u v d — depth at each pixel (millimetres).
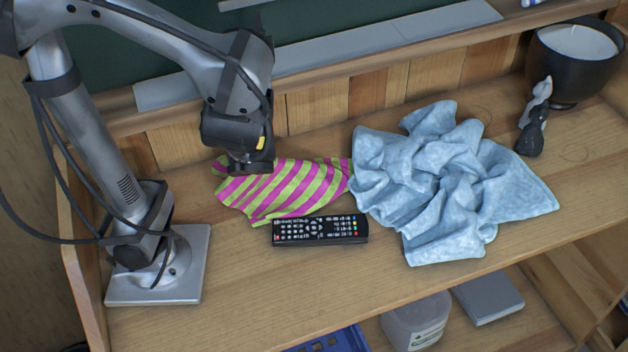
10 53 513
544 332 1464
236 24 831
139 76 834
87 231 854
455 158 918
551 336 1456
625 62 1024
